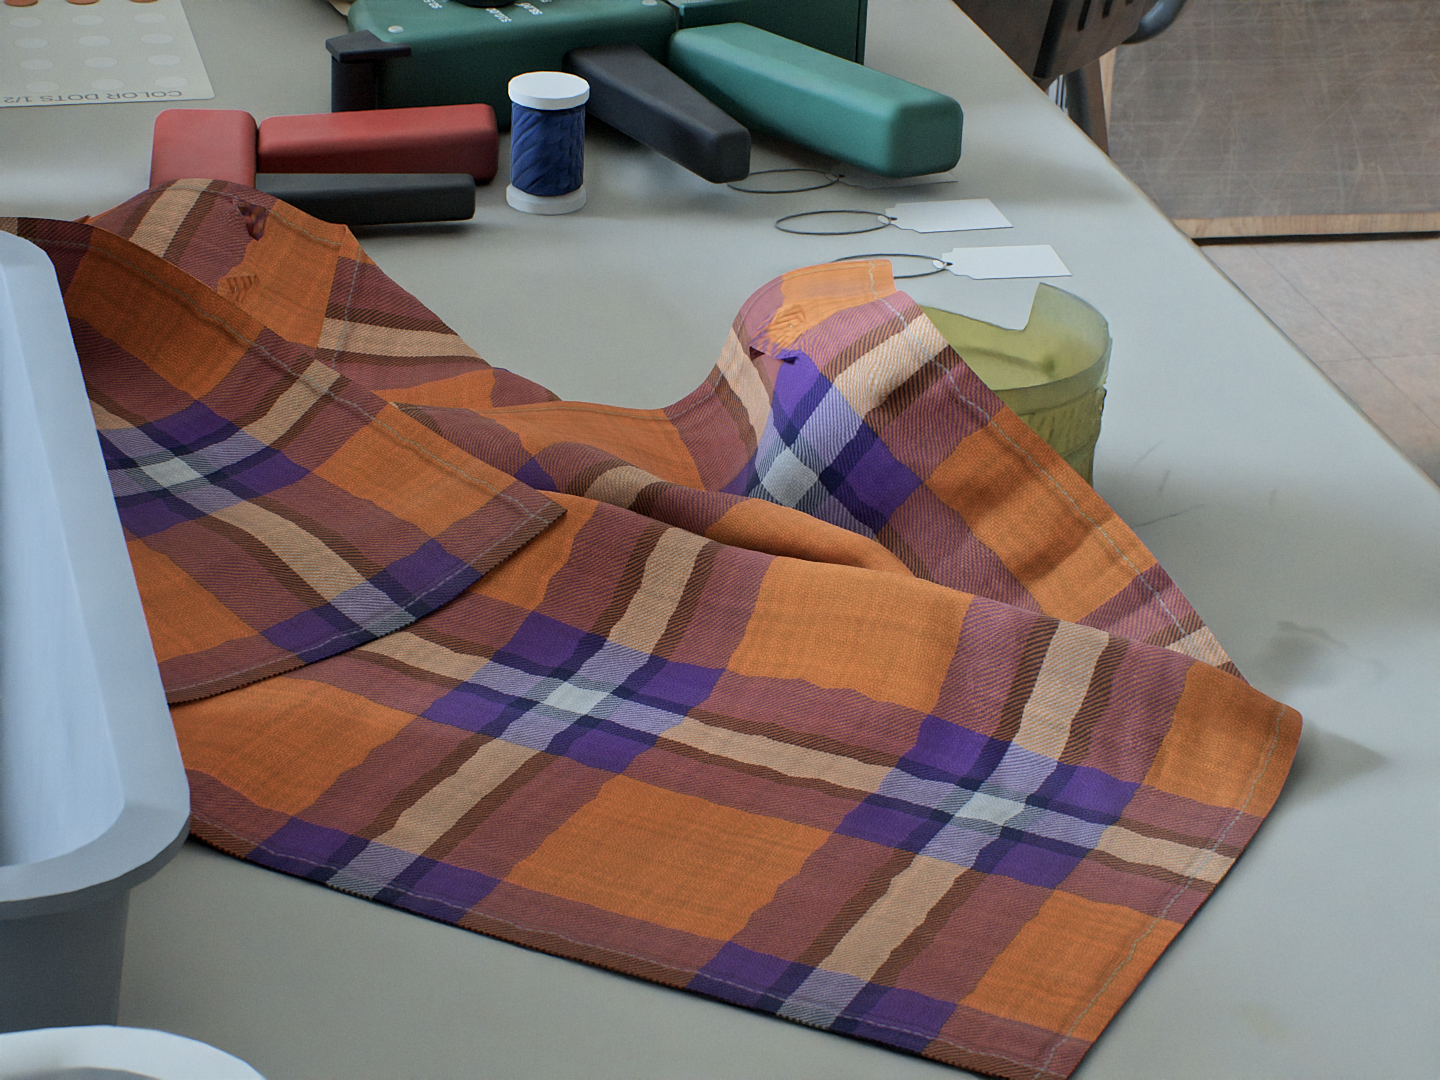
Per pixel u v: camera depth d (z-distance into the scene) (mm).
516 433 1169
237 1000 945
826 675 1081
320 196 1367
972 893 1001
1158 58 3341
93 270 1234
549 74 1411
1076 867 1013
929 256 1386
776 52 1465
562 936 974
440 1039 934
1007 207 1434
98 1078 686
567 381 1278
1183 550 1187
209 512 1162
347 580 1127
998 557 1141
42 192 1406
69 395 935
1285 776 1056
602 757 1054
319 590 1124
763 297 1208
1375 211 3440
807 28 1518
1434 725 1095
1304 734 1087
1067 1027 946
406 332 1287
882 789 1045
